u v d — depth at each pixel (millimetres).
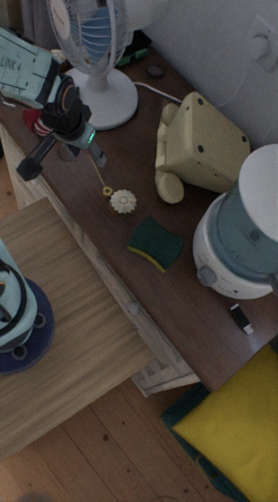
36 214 789
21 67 323
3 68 292
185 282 727
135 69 909
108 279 889
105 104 819
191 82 949
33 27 1065
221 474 1033
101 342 713
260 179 530
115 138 825
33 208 793
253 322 716
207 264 671
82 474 1309
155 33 946
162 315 698
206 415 985
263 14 679
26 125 792
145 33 976
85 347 706
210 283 663
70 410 662
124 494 1302
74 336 711
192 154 680
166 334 692
